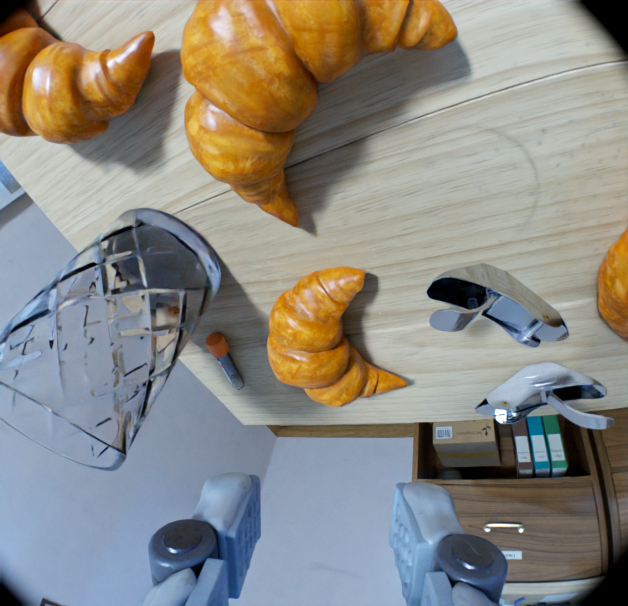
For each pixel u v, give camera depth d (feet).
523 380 0.837
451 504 0.246
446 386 0.991
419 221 0.671
